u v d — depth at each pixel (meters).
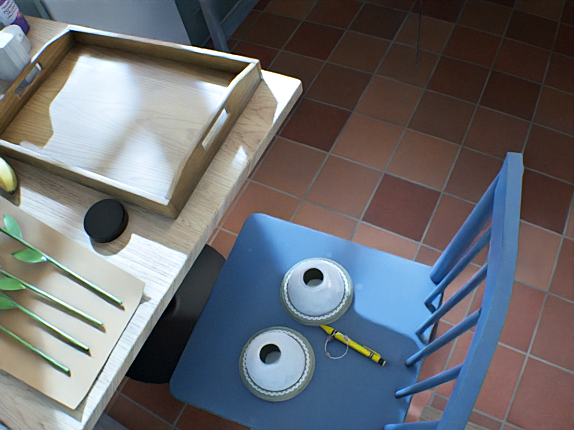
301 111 1.799
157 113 0.862
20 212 0.804
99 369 0.659
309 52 1.942
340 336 0.917
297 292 0.919
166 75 0.907
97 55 0.971
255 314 0.976
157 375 1.397
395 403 0.856
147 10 1.578
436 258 1.456
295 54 1.947
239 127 0.830
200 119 0.840
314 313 0.937
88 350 0.675
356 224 1.549
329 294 0.912
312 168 1.672
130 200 0.775
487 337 0.480
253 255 1.038
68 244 0.757
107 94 0.908
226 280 1.020
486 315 0.503
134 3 1.513
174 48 0.891
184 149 0.813
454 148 1.630
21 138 0.891
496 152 1.599
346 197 1.600
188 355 0.954
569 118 1.623
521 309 1.342
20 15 1.042
